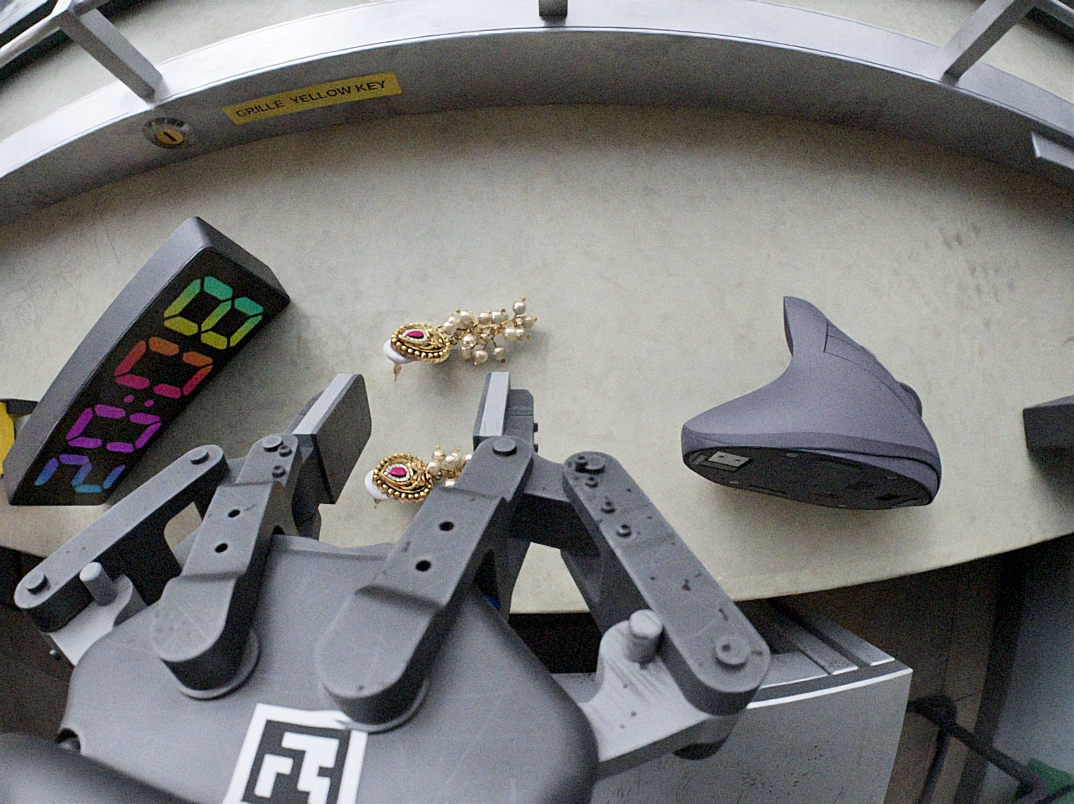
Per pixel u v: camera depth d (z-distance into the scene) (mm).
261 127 208
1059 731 475
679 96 205
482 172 215
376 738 51
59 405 148
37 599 59
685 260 209
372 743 50
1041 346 199
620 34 166
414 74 187
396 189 216
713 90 198
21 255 225
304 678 57
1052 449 194
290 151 220
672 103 211
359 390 143
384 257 213
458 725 53
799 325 178
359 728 51
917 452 143
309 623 66
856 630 734
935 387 200
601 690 64
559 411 205
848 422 143
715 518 200
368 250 214
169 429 211
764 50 166
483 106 215
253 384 211
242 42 171
